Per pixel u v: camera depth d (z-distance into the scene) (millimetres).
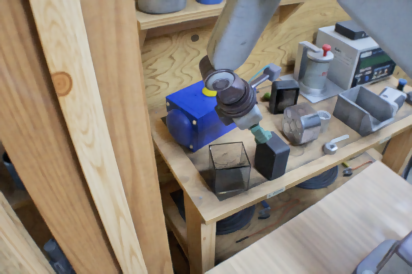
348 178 1177
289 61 1103
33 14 225
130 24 285
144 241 494
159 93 932
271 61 1063
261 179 740
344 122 894
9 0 224
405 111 943
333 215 645
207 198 700
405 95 939
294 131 806
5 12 228
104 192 368
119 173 386
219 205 685
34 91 278
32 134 301
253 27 407
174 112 763
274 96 892
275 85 881
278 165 705
